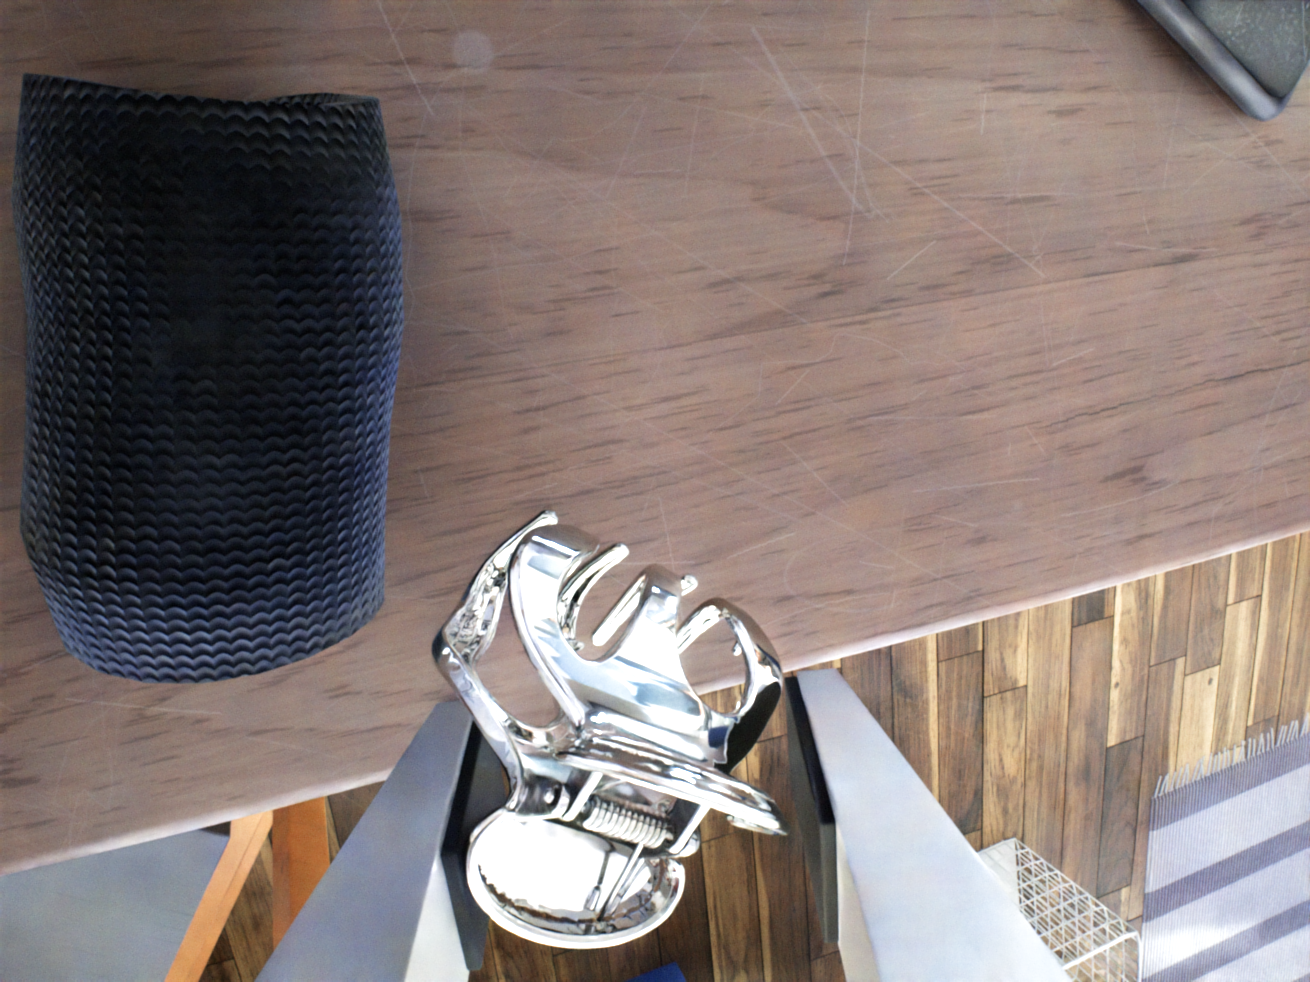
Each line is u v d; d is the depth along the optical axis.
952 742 1.443
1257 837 1.729
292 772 0.215
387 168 0.160
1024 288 0.241
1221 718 1.618
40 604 0.189
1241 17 0.229
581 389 0.212
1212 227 0.254
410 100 0.187
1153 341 0.258
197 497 0.147
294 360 0.149
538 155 0.197
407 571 0.211
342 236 0.150
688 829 0.135
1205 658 1.566
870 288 0.228
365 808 1.178
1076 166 0.237
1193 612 1.529
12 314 0.175
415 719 0.220
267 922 1.177
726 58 0.204
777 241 0.218
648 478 0.223
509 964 1.301
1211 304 0.261
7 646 0.189
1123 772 1.575
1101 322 0.251
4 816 0.197
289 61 0.179
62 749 0.198
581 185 0.201
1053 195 0.237
